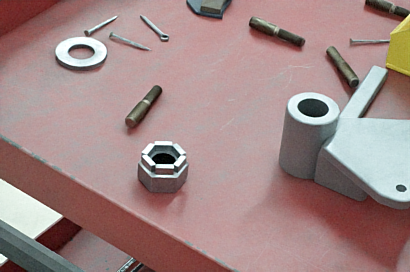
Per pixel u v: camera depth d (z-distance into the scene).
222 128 0.995
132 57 1.070
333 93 1.046
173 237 0.830
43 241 1.310
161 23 1.117
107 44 1.084
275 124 1.004
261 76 1.059
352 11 1.157
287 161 0.947
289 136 0.932
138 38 1.095
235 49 1.091
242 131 0.994
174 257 0.840
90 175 0.936
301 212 0.918
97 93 1.023
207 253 0.818
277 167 0.959
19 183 0.919
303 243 0.890
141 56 1.072
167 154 0.935
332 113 0.925
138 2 1.144
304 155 0.934
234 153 0.970
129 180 0.934
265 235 0.894
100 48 1.069
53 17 1.114
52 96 1.015
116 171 0.942
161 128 0.990
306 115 0.950
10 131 0.974
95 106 1.008
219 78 1.053
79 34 1.094
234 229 0.897
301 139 0.924
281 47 1.098
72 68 1.048
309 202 0.928
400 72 1.077
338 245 0.891
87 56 1.066
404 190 0.881
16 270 1.289
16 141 0.964
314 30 1.125
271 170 0.956
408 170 0.900
